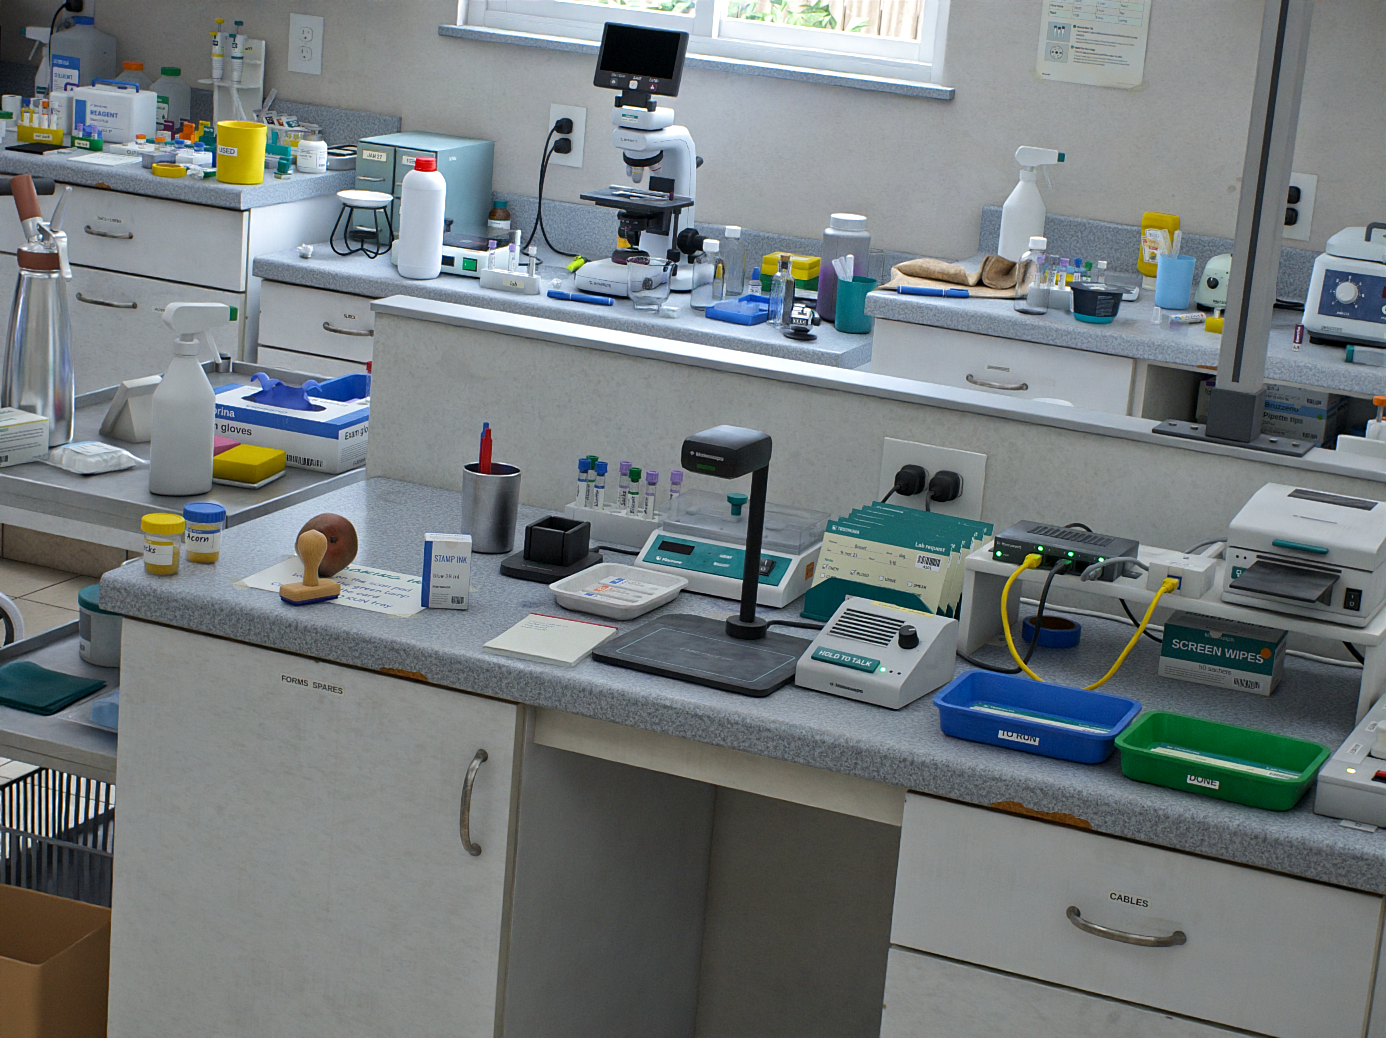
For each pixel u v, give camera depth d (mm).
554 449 3614
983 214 5889
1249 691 3116
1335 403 5526
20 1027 3525
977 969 2872
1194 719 2892
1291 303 5627
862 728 2890
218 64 6453
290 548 3355
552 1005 3242
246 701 3165
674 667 3002
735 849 3592
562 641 3067
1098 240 5802
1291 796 2742
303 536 3135
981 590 3161
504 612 3177
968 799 2821
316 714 3131
